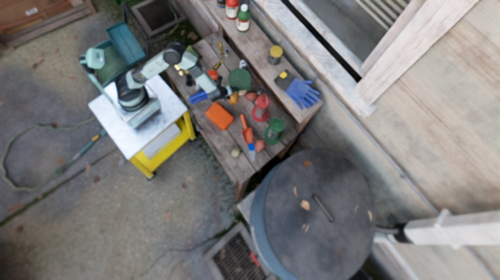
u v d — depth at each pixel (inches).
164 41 126.25
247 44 73.04
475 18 33.90
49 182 92.82
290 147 94.61
